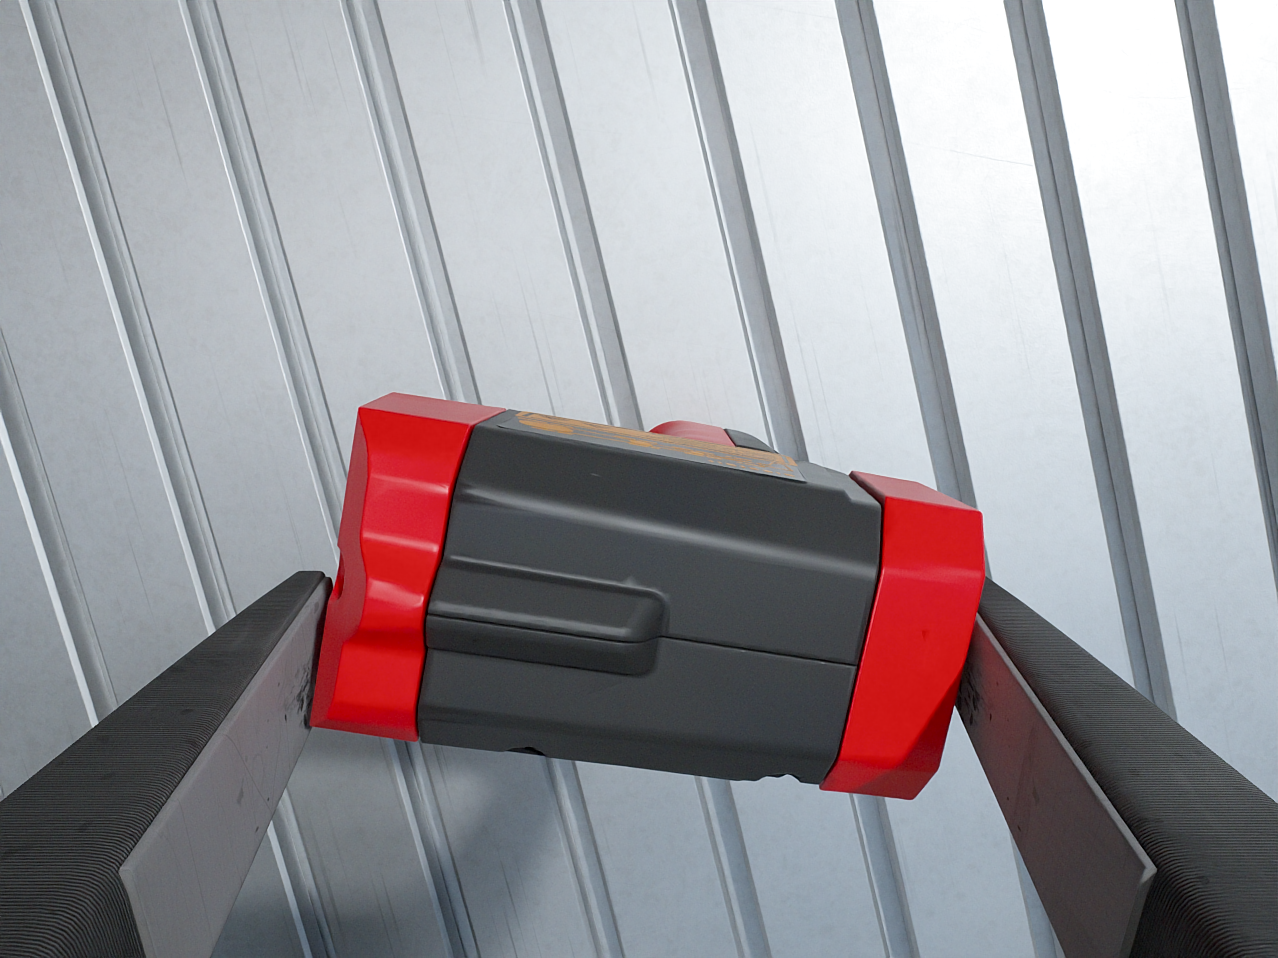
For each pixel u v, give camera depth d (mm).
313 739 314
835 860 312
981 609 133
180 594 310
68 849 88
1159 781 97
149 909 90
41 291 300
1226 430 291
